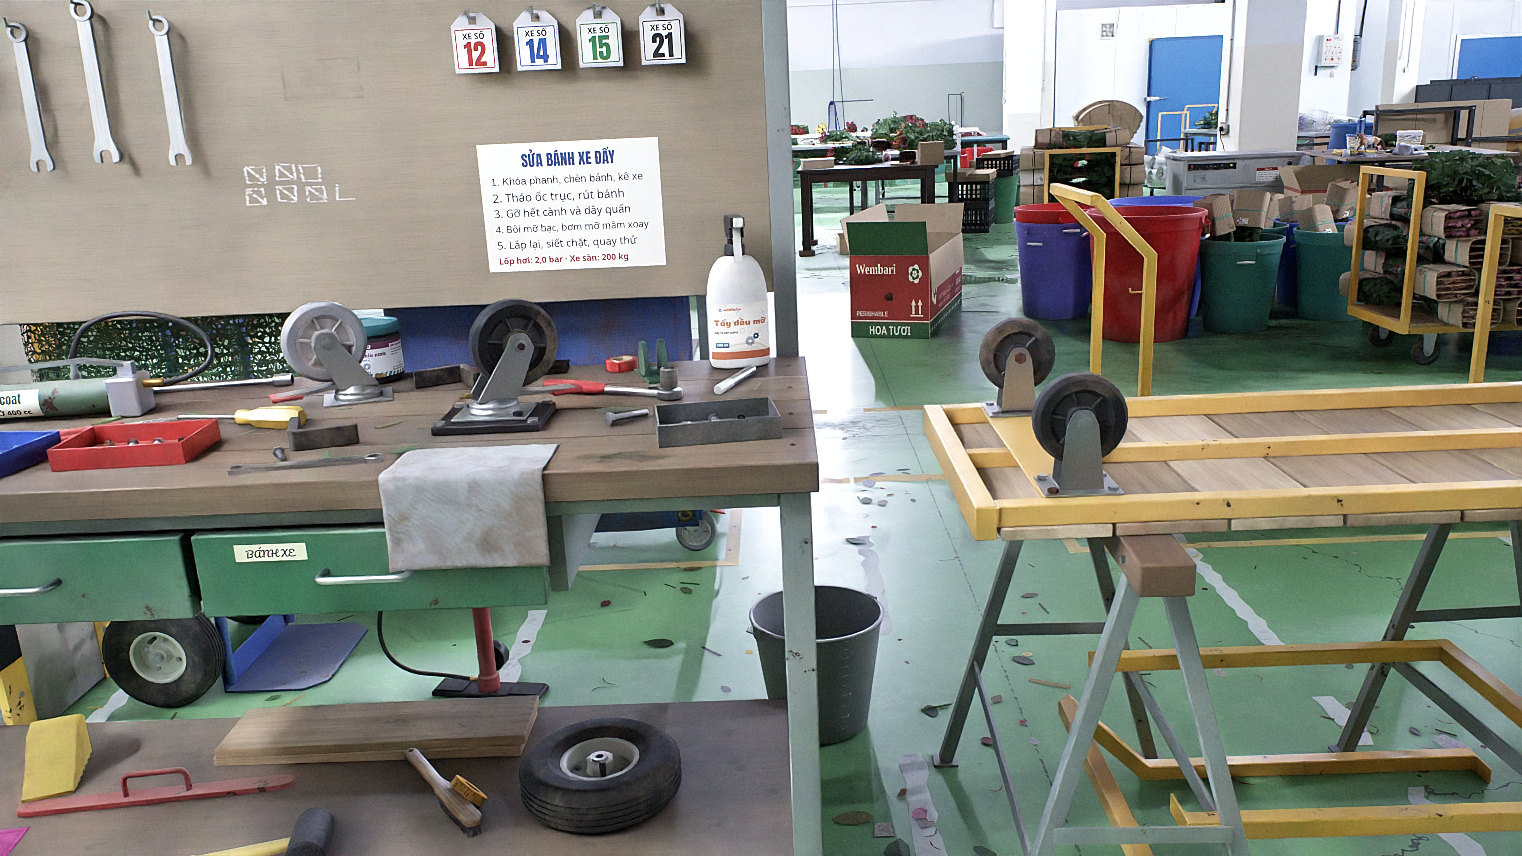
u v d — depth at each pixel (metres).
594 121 1.888
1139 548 1.472
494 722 2.046
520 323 1.617
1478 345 3.717
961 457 1.720
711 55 1.858
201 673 2.595
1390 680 2.515
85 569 1.442
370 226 1.938
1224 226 6.013
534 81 1.872
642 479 1.397
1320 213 6.364
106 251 1.954
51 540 1.440
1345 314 6.286
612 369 1.919
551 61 1.841
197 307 1.979
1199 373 5.302
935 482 3.957
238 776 1.979
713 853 1.716
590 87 1.874
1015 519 1.511
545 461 1.434
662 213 1.927
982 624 2.182
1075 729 1.549
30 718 2.506
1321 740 2.298
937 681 2.601
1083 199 3.206
